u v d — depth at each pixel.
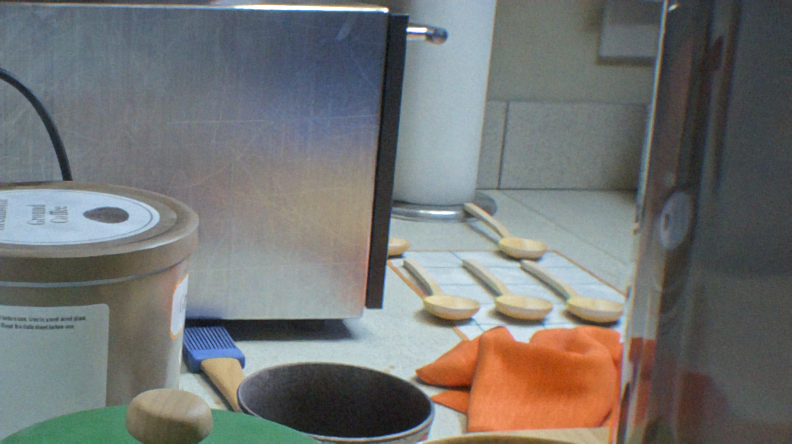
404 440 0.481
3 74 0.551
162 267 0.476
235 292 0.774
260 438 0.302
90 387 0.476
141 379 0.490
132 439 0.294
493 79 1.268
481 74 1.122
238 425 0.311
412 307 0.870
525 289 0.916
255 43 0.727
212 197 0.754
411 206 1.143
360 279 0.779
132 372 0.485
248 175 0.752
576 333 0.693
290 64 0.733
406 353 0.774
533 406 0.659
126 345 0.479
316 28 0.727
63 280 0.454
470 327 0.826
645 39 1.254
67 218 0.510
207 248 0.764
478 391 0.669
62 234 0.483
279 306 0.780
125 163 0.743
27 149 0.735
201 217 0.757
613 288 0.926
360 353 0.772
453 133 1.126
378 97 0.744
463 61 1.107
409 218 1.133
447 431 0.653
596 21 1.258
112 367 0.477
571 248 1.048
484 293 0.906
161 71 0.727
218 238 0.762
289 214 0.762
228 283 0.772
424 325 0.831
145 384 0.493
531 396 0.664
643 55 1.259
